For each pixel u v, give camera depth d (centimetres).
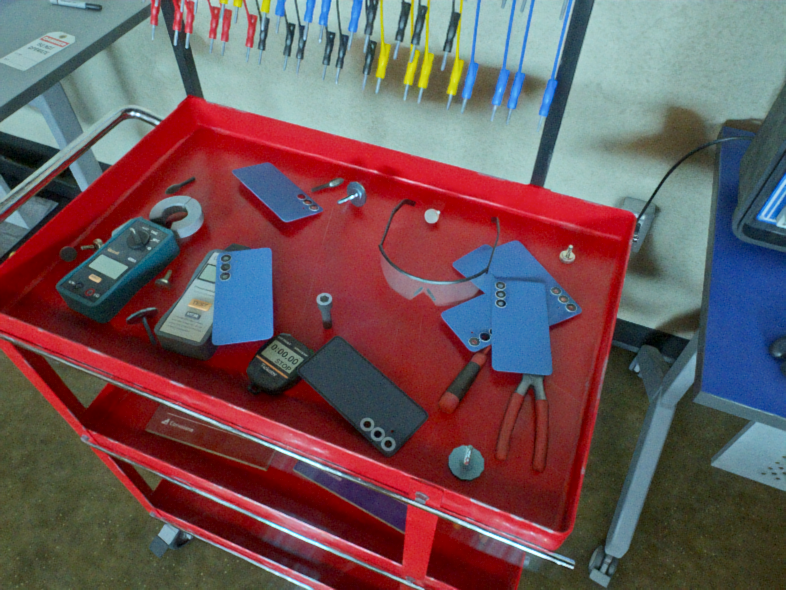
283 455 94.0
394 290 75.4
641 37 106.7
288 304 73.9
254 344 70.0
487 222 83.6
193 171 89.8
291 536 119.9
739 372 74.2
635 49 108.5
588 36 110.0
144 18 134.0
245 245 80.2
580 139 126.1
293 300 74.3
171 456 93.6
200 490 89.3
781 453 96.1
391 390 65.5
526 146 132.4
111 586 126.3
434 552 85.0
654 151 121.7
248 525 121.2
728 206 93.7
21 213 137.9
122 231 76.8
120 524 134.5
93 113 182.7
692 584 128.1
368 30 65.0
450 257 79.3
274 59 141.3
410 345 70.2
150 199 85.7
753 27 98.9
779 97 84.3
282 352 67.1
